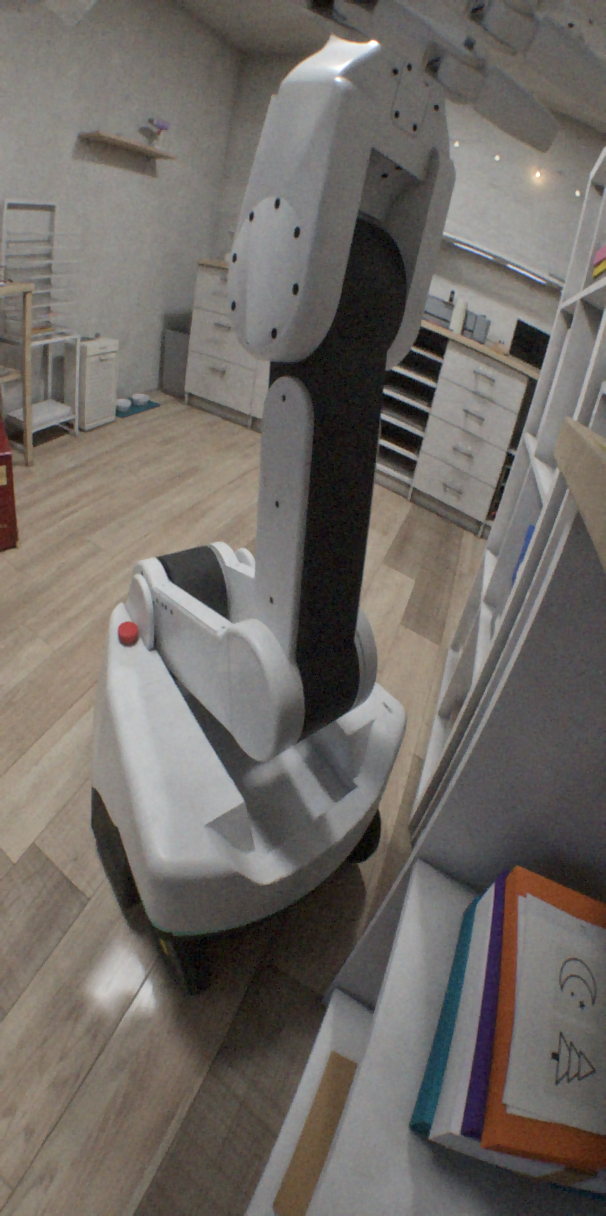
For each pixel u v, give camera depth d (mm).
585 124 1862
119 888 771
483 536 2717
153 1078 614
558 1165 220
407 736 1365
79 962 718
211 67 2341
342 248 373
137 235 2569
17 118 1435
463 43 77
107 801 745
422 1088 318
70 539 1684
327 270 377
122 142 1942
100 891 831
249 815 711
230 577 895
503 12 61
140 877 607
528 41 64
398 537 2376
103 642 1340
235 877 569
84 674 1231
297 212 361
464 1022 327
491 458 2463
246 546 1940
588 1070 243
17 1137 462
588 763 371
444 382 2420
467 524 2736
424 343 2970
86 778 1008
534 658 362
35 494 1874
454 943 437
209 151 2775
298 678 568
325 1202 246
